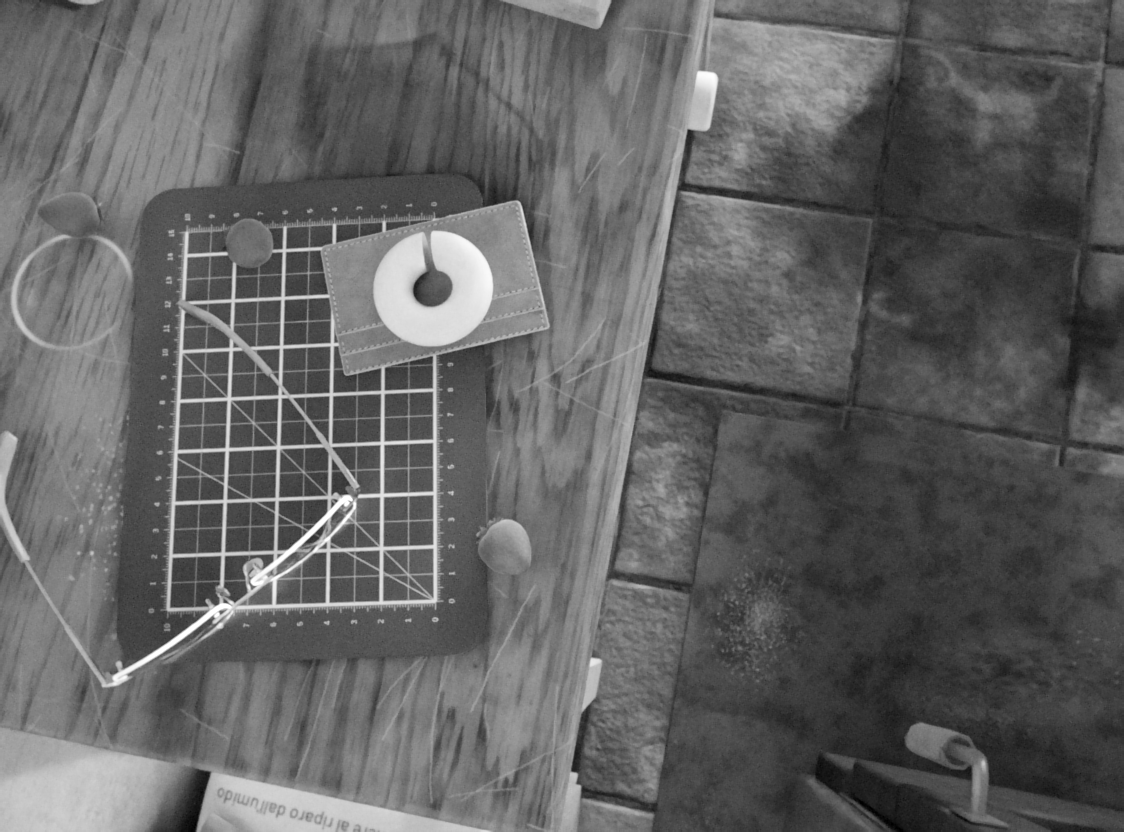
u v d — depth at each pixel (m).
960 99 1.372
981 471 1.266
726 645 1.244
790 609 1.247
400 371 0.526
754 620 1.247
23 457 0.534
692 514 1.283
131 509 0.521
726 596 1.255
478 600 0.500
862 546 1.257
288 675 0.503
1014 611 1.230
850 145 1.369
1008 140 1.356
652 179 0.543
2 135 0.574
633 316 0.528
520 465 0.516
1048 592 1.231
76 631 0.514
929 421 1.291
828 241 1.344
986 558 1.244
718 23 1.419
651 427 1.309
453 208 0.543
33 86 0.579
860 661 1.230
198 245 0.548
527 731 0.490
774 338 1.322
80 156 0.568
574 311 0.531
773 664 1.236
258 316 0.538
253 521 0.516
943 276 1.324
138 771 1.035
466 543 0.506
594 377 0.523
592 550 0.505
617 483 0.512
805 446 1.286
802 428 1.291
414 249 0.513
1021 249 1.324
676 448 1.301
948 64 1.383
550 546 0.507
